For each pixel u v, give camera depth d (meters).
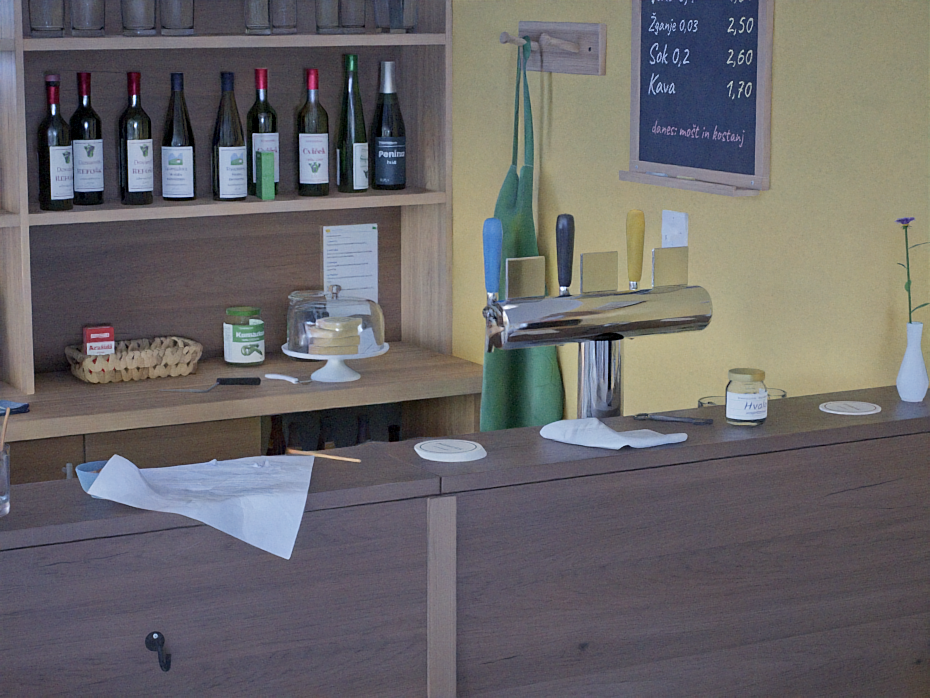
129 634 2.833
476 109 5.032
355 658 3.005
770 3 3.994
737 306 4.182
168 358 4.905
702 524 3.266
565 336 3.424
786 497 3.338
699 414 3.467
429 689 3.064
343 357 4.803
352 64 5.100
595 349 3.464
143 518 2.815
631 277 3.641
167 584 2.849
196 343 4.976
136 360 4.864
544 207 4.795
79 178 4.828
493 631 3.111
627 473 3.184
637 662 3.245
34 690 2.779
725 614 3.314
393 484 2.990
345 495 2.956
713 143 4.187
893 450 3.430
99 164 4.840
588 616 3.189
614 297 3.473
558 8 4.675
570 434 3.234
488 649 3.111
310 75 5.016
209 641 2.891
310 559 2.947
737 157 4.121
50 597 2.771
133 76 4.813
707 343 4.281
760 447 3.295
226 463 3.086
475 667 3.105
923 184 3.676
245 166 4.944
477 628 3.097
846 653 3.446
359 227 5.320
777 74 4.010
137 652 2.842
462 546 3.063
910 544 3.478
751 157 4.082
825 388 3.959
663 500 3.224
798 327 4.016
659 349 4.435
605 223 4.578
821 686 3.431
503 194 4.721
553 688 3.177
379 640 3.020
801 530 3.362
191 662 2.883
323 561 2.958
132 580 2.823
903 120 3.708
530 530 3.116
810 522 3.369
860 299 3.850
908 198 3.713
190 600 2.869
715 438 3.284
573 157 4.670
